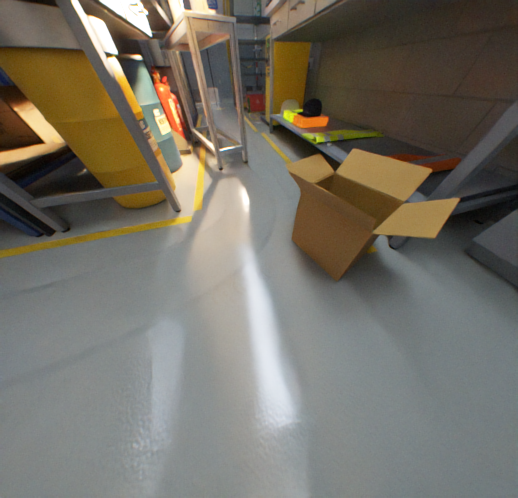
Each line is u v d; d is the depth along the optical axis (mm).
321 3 785
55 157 915
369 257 631
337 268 526
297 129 1316
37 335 457
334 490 279
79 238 732
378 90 1168
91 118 589
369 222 315
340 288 542
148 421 339
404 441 315
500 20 644
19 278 590
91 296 536
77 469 299
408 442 314
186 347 431
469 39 727
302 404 353
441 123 871
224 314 489
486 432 321
